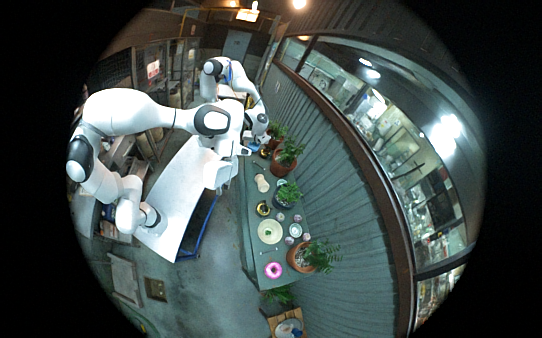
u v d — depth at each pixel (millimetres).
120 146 504
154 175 1224
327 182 793
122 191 203
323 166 837
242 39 2660
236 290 925
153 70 614
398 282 215
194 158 852
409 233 289
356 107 5576
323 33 709
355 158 573
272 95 1930
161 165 1347
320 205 834
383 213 400
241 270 1096
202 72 505
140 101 129
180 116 296
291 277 577
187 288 712
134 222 238
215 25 1910
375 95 5170
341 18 454
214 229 1259
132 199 255
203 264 970
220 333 465
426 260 859
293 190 758
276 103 1728
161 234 472
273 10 1780
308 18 874
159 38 602
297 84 1190
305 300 757
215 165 334
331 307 488
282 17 1954
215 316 617
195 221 1211
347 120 670
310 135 987
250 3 1295
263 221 683
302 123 1099
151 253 725
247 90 620
